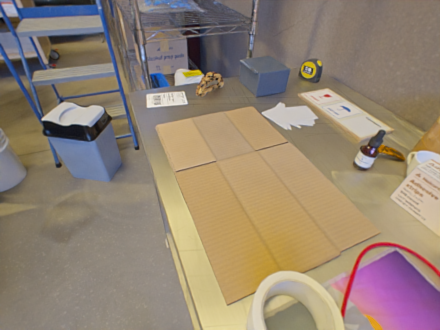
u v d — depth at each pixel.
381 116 0.676
